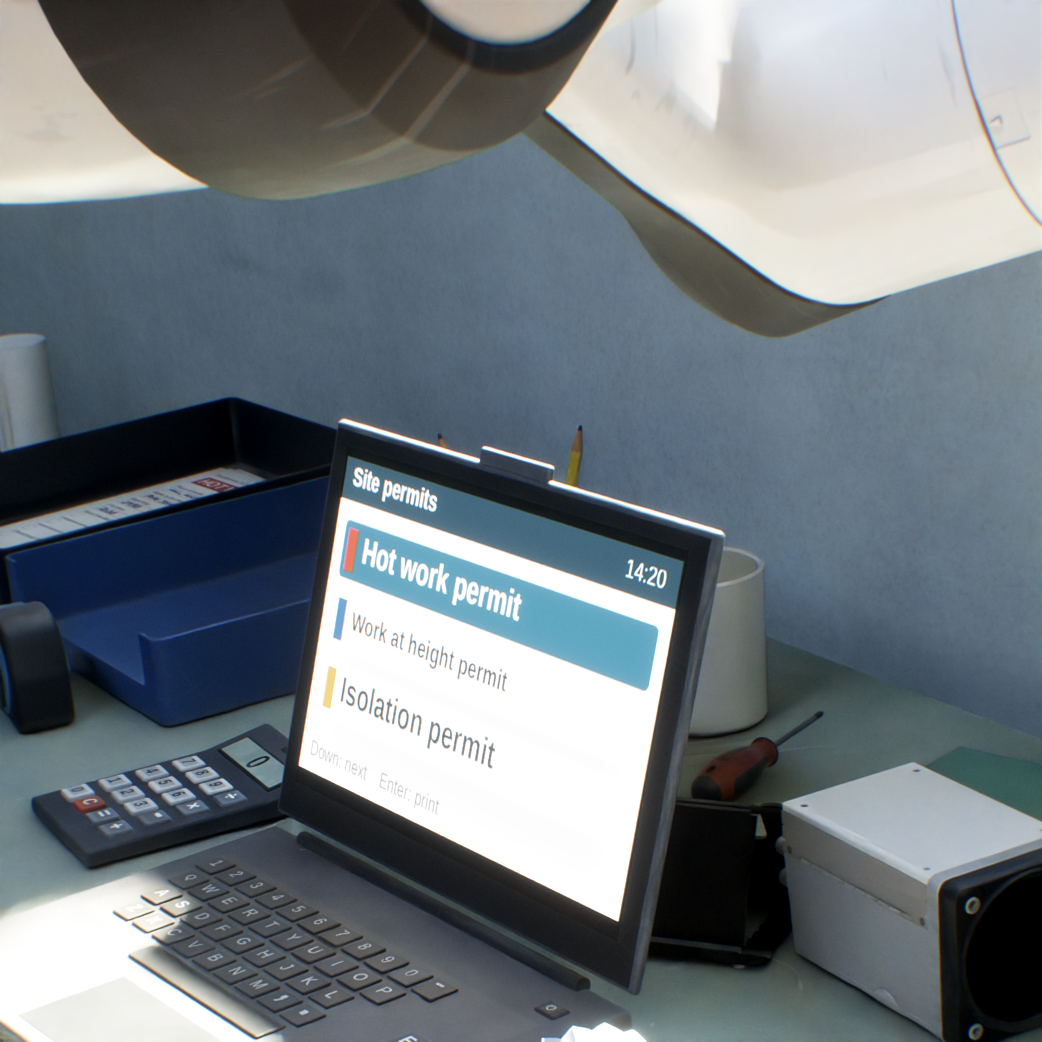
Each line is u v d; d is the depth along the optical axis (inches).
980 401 65.39
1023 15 26.16
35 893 61.02
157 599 79.41
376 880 58.27
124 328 106.49
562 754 53.61
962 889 49.36
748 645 65.47
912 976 51.24
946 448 66.90
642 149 26.47
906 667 70.53
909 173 27.33
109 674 72.14
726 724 65.88
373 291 88.98
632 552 52.03
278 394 96.76
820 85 27.37
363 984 53.85
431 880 57.04
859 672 69.35
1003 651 67.11
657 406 76.94
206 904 58.19
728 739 65.92
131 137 13.78
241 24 12.61
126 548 78.82
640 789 51.72
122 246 104.61
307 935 56.19
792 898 54.35
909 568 69.35
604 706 52.61
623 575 52.23
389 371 89.49
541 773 54.13
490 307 83.11
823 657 70.69
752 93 27.68
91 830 62.83
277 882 58.92
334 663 60.02
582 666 53.17
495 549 55.46
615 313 77.48
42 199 15.11
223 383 100.31
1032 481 64.59
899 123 27.09
